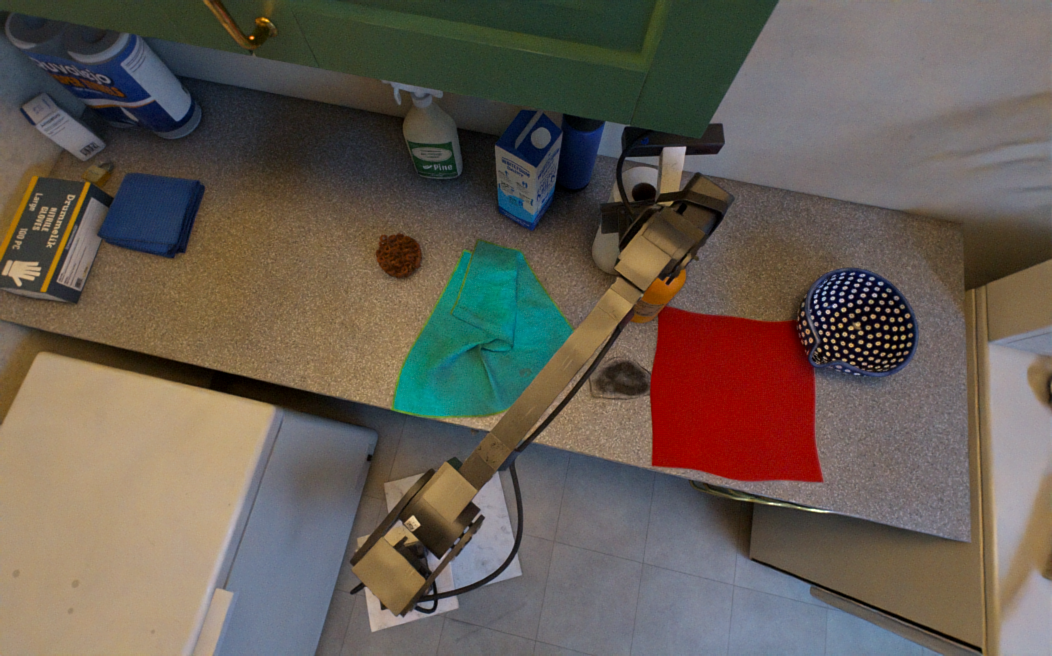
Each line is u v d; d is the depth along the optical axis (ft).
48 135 3.226
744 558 5.492
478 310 3.161
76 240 3.149
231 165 3.488
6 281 3.013
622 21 1.257
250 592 3.452
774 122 2.871
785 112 2.784
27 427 3.191
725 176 3.429
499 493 5.660
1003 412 2.963
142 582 2.936
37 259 3.051
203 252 3.306
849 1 2.135
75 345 3.976
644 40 1.307
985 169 2.854
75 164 3.500
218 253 3.303
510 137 2.632
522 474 5.755
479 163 3.478
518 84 1.525
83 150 3.441
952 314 3.150
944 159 2.851
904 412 2.983
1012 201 3.047
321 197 3.413
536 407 1.798
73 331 3.161
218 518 3.031
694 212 1.949
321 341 3.131
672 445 2.936
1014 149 2.677
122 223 3.253
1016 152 2.692
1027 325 2.843
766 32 2.355
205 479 3.095
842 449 2.927
